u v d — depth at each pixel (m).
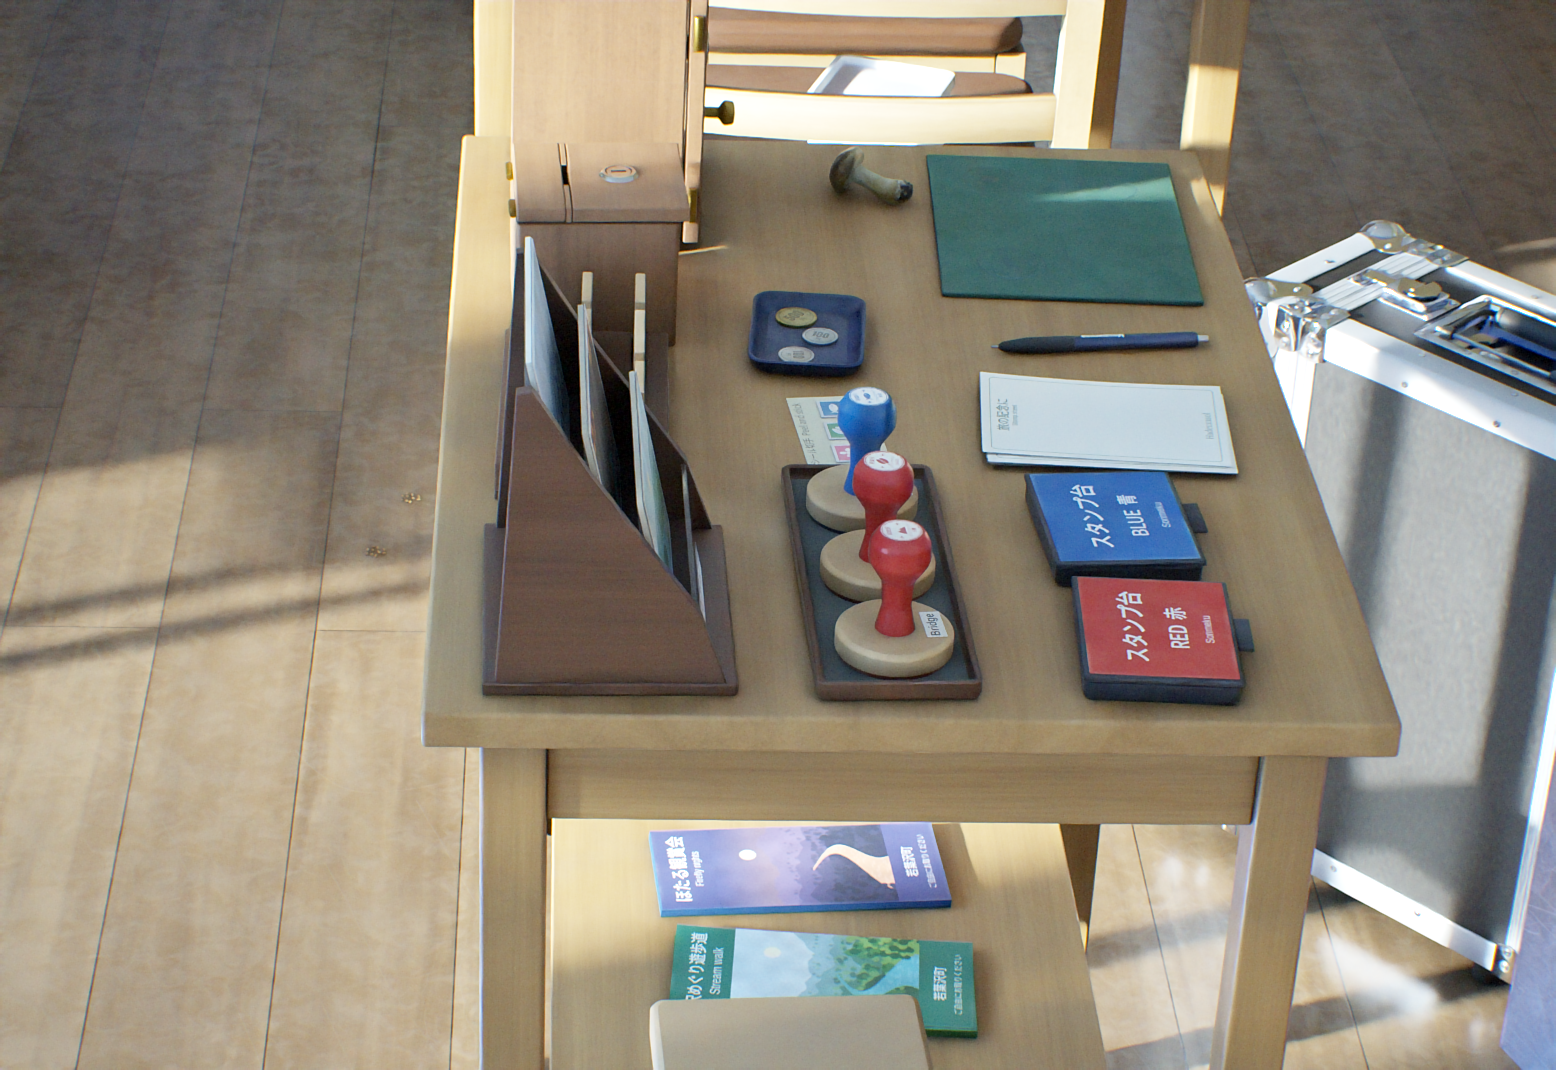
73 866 3.120
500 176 2.472
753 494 2.102
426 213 4.302
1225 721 1.912
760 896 2.603
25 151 4.411
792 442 2.159
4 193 4.304
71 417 3.824
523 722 1.890
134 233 4.222
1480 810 2.985
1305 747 1.920
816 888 2.614
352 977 3.002
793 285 2.344
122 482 3.708
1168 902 3.147
